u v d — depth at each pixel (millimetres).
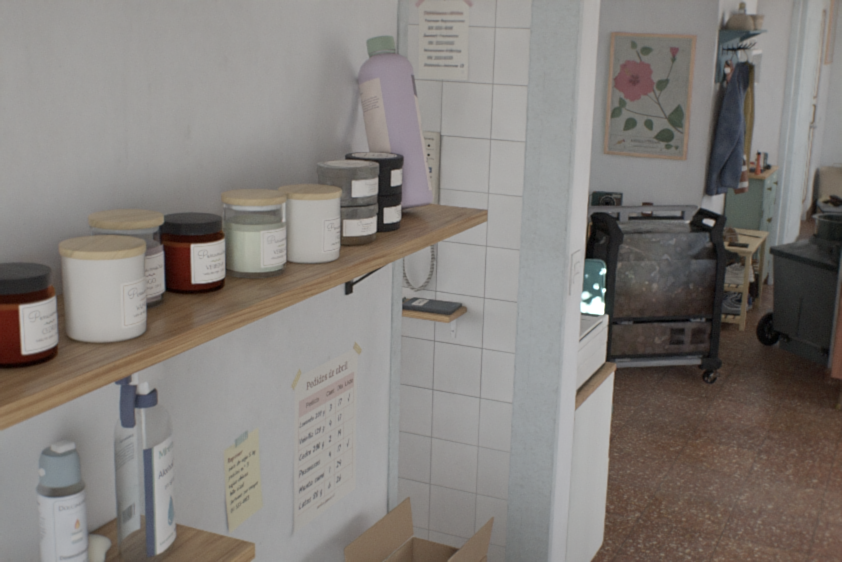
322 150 1751
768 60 7712
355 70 1818
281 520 1776
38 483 1204
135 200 1352
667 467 4743
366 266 1467
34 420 1240
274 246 1343
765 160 7609
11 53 1144
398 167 1634
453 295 3252
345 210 1527
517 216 3122
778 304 6379
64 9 1205
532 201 3014
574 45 2879
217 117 1485
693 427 5210
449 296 3258
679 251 5647
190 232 1243
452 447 3356
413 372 3359
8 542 1226
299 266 1412
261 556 1732
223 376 1574
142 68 1334
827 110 11113
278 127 1626
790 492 4528
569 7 2864
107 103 1286
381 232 1637
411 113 1738
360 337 1952
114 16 1279
